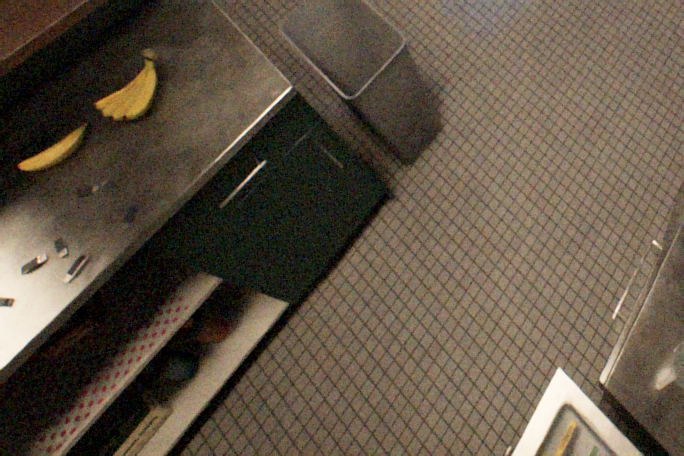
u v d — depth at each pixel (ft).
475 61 8.438
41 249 3.901
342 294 6.593
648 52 8.710
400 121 6.734
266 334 6.276
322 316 6.455
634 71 8.507
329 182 5.826
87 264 3.866
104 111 4.285
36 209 4.043
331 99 7.955
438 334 6.425
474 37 8.672
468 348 6.366
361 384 6.117
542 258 6.947
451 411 6.031
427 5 8.950
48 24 4.192
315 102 7.915
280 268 5.698
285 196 5.305
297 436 5.834
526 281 6.791
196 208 4.423
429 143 7.683
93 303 4.836
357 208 6.515
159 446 5.411
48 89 4.554
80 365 4.680
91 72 4.659
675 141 7.915
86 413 4.506
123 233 3.990
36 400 4.533
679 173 7.659
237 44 4.889
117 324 4.858
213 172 4.340
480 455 5.838
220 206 4.497
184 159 4.308
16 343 3.590
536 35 8.760
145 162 4.277
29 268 3.804
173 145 4.363
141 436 5.309
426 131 7.448
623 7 9.162
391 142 6.795
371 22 6.804
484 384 6.185
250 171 4.771
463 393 6.127
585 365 6.342
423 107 7.090
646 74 8.490
